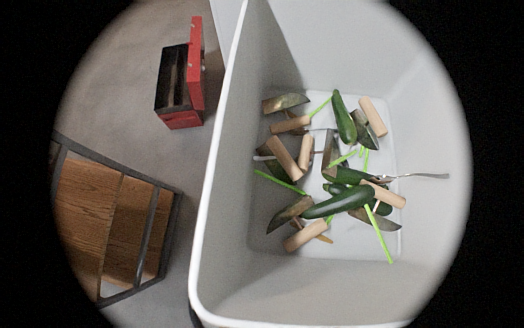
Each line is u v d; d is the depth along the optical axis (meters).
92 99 1.286
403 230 0.475
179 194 1.045
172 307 0.903
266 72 0.560
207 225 0.199
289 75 0.567
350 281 0.301
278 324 0.164
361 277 0.324
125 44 1.446
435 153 0.395
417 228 0.427
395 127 0.552
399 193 0.511
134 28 1.508
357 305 0.209
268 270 0.339
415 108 0.467
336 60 0.493
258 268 0.346
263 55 0.499
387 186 0.494
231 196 0.296
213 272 0.227
